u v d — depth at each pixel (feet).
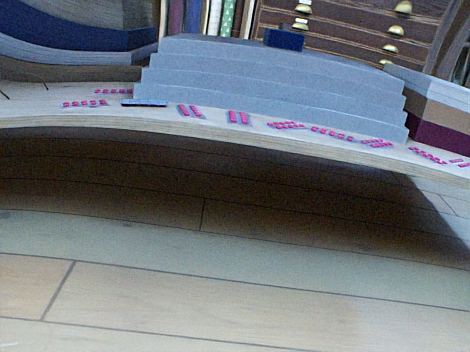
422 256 2.856
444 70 3.684
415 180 4.211
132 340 1.783
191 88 2.213
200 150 3.780
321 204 3.258
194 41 2.050
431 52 3.705
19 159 3.136
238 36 8.041
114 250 2.290
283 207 3.097
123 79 2.667
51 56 2.548
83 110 1.963
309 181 3.609
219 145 3.980
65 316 1.829
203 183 3.198
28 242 2.224
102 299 1.957
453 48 3.552
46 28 2.468
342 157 2.090
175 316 1.949
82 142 3.556
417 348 2.061
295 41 2.285
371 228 3.067
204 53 2.106
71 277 2.046
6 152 3.257
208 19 7.639
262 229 2.771
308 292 2.287
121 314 1.898
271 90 2.238
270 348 1.887
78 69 2.572
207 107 2.271
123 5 2.459
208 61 2.128
